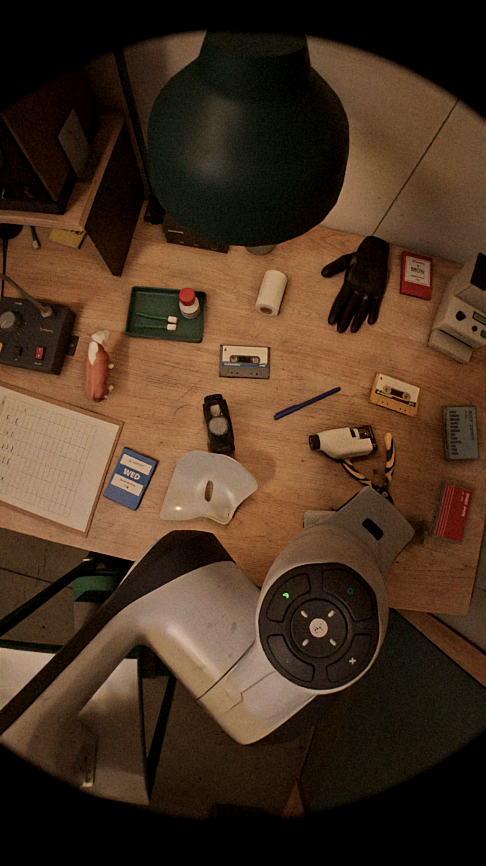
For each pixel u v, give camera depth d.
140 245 0.692
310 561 0.200
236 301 0.686
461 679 0.639
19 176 0.392
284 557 0.221
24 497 0.632
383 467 0.662
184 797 1.258
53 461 0.641
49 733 0.172
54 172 0.422
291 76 0.134
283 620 0.191
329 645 0.179
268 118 0.148
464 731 0.562
